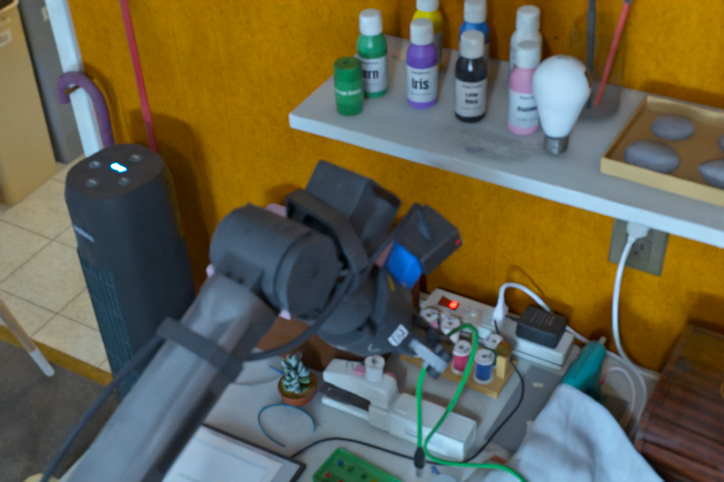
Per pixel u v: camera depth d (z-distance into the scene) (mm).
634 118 1070
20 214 2957
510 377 1352
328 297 736
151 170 1451
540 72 985
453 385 1350
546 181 1009
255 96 1464
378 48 1112
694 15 1056
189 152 1616
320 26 1325
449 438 1234
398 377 1366
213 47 1450
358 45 1117
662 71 1111
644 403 1301
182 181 1669
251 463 1254
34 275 2734
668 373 1138
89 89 1575
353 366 1288
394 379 1274
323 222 711
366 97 1154
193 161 1624
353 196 721
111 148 1503
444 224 807
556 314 1407
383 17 1264
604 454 1161
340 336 790
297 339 695
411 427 1258
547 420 1173
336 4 1290
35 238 2863
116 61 1578
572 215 1292
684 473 1104
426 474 1237
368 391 1270
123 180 1431
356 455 1265
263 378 1377
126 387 1670
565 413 1172
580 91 974
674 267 1257
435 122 1106
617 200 979
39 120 2973
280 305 676
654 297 1300
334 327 765
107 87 1627
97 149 1720
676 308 1292
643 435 1105
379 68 1127
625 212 976
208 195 1655
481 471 1179
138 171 1451
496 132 1084
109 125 1615
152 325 1553
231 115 1514
